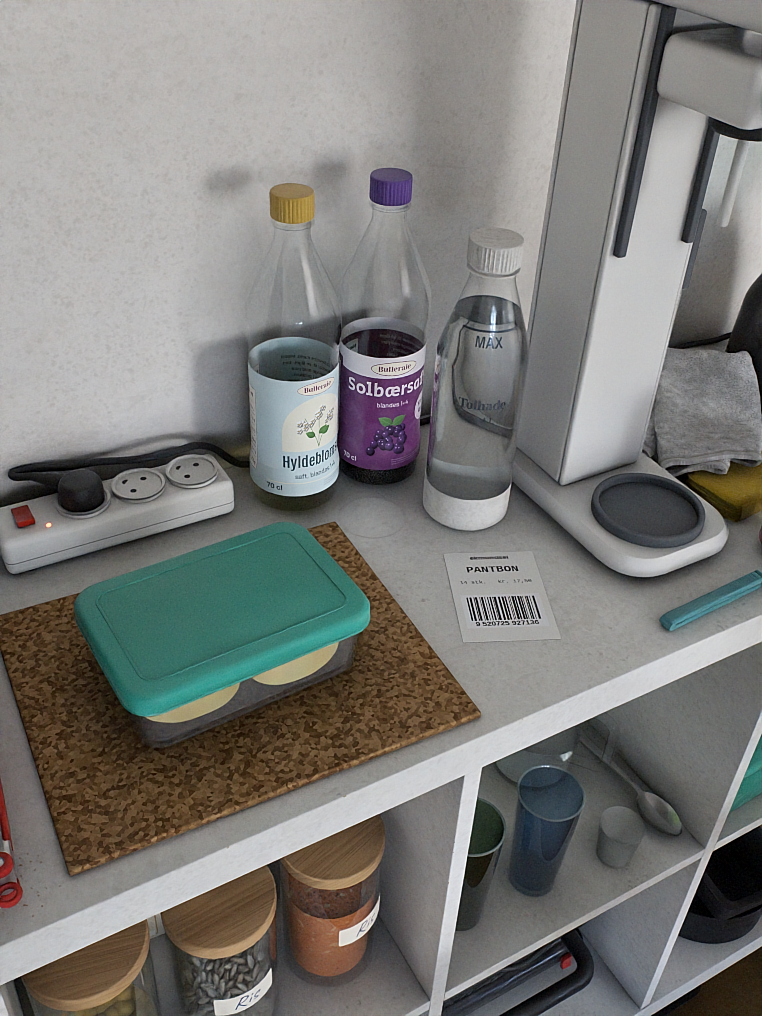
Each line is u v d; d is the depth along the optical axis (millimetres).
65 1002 720
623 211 774
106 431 888
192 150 786
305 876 852
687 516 904
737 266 1192
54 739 700
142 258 815
